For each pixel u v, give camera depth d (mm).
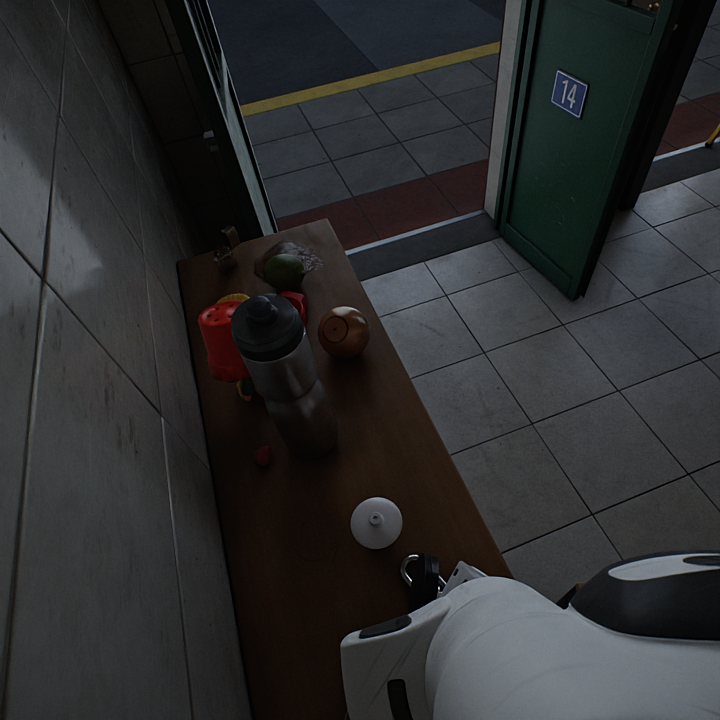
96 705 262
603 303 1834
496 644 177
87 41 837
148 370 544
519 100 1648
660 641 162
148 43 1177
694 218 2084
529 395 1616
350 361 742
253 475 639
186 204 1412
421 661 248
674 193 2198
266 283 864
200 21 1076
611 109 1348
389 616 525
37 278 362
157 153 1193
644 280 1888
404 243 2139
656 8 1199
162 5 1133
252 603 544
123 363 475
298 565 565
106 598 306
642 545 1303
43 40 586
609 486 1408
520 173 1823
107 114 793
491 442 1523
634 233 2060
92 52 846
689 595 170
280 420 557
